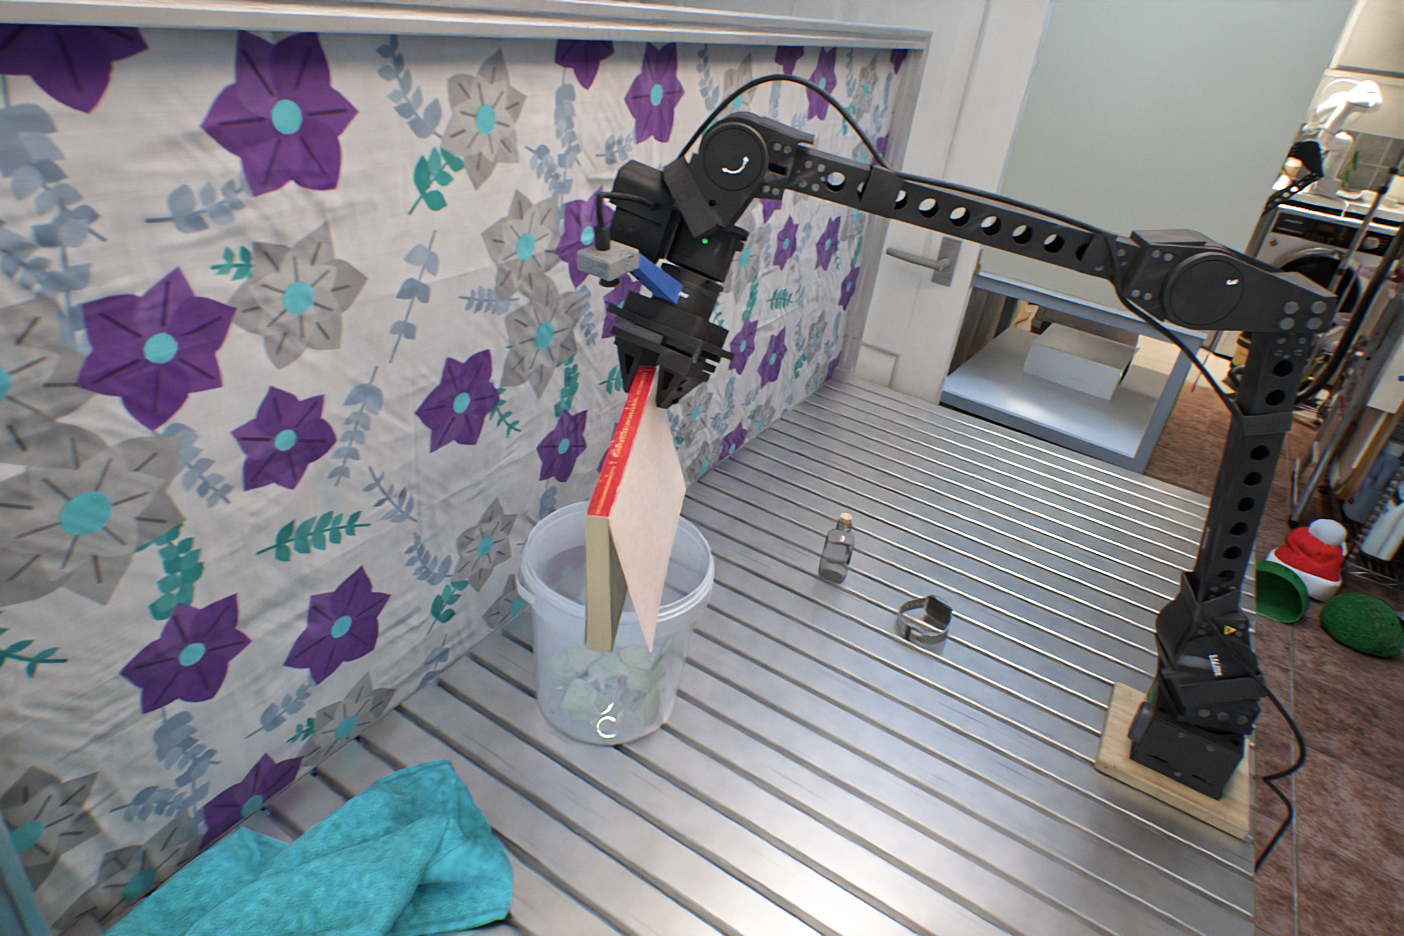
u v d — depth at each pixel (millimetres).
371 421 710
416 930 676
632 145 891
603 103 826
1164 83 2507
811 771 881
